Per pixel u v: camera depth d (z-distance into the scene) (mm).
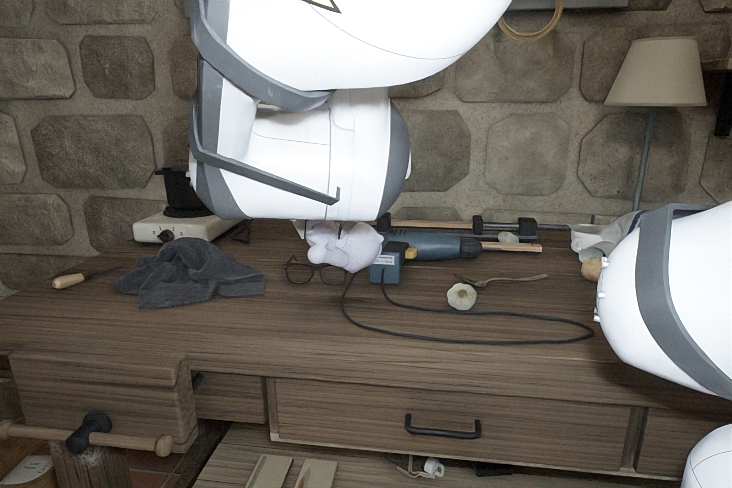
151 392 679
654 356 287
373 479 1322
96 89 1392
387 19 178
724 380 264
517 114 1264
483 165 1315
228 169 347
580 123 1248
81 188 1512
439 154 1311
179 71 1342
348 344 719
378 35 188
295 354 738
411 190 1357
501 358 690
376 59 204
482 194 1340
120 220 1511
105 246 1551
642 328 283
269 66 228
